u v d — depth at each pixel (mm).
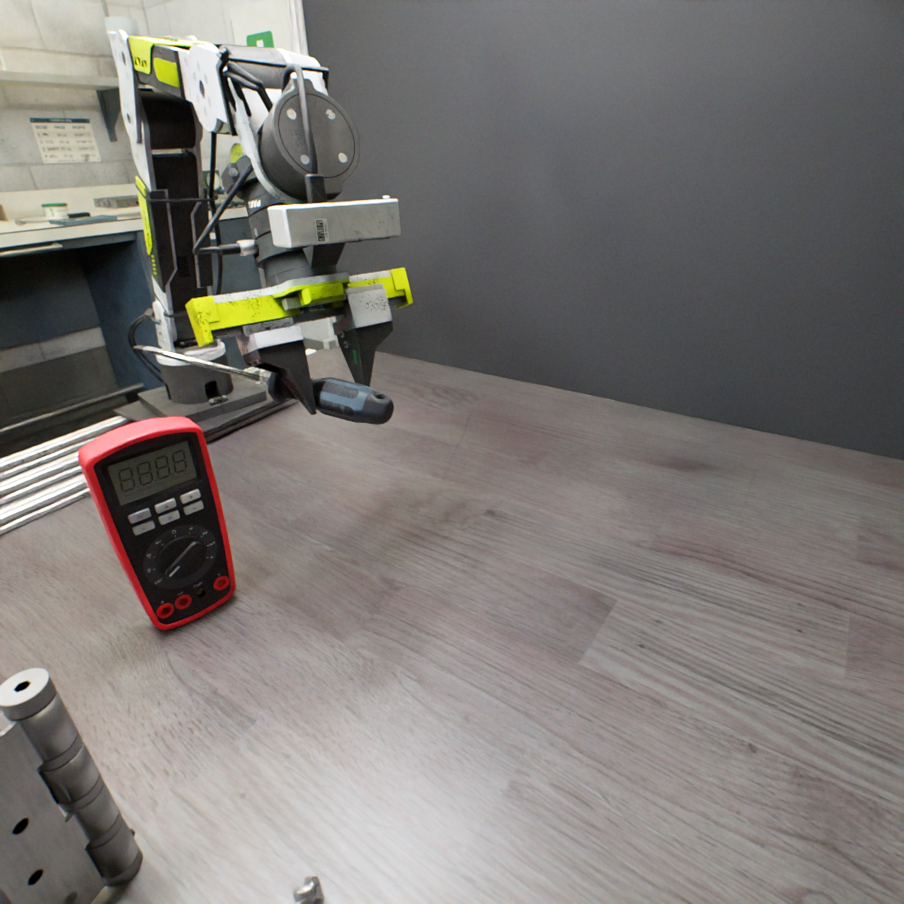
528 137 813
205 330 411
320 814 354
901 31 566
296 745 395
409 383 995
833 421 740
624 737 393
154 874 327
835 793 356
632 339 847
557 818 348
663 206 751
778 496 650
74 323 2665
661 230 764
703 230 735
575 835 339
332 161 388
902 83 580
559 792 361
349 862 329
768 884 314
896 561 546
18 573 568
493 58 796
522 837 339
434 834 342
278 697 430
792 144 649
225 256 2557
